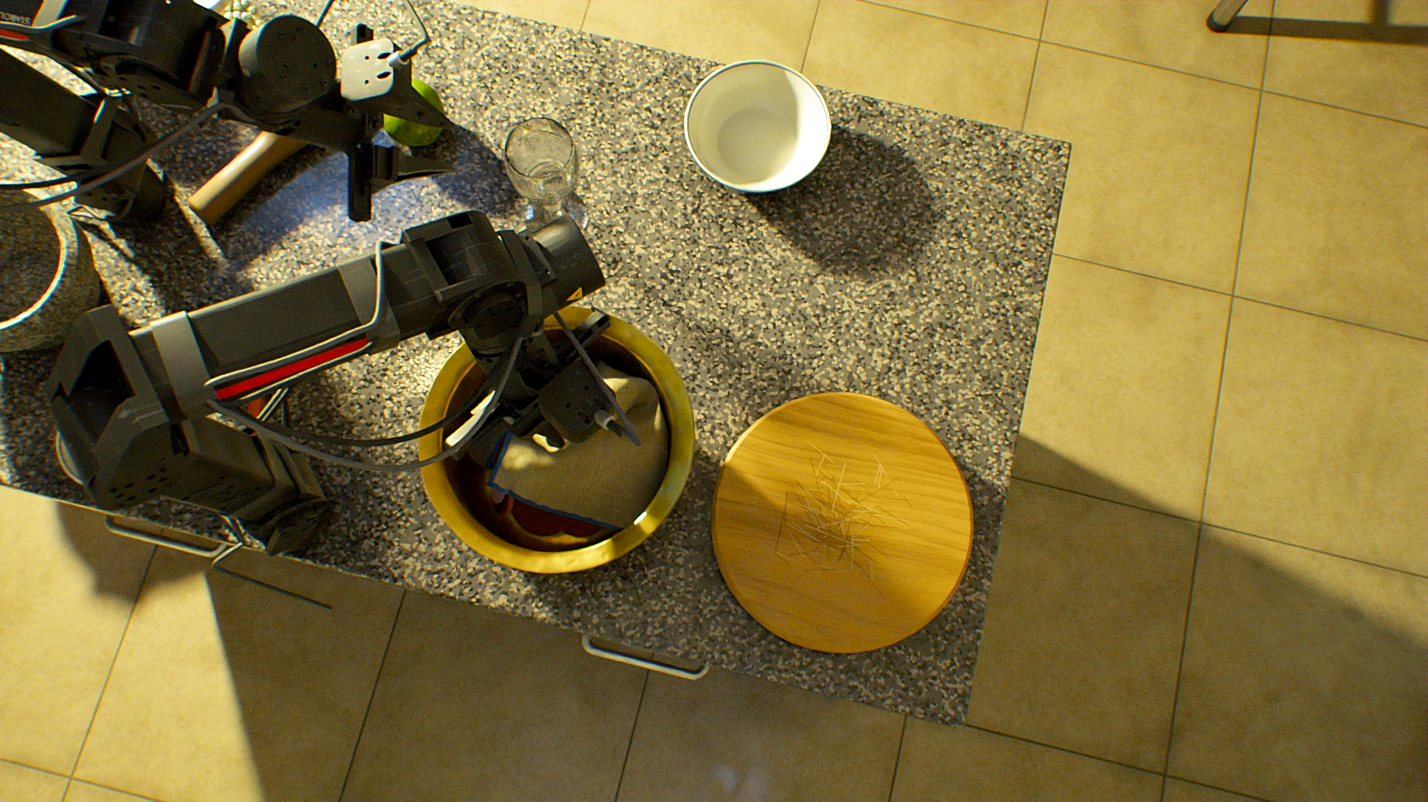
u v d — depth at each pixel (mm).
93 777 1876
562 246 924
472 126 1276
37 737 1890
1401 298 2116
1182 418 2053
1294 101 2214
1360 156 2187
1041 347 2083
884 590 1121
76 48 889
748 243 1246
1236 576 1984
